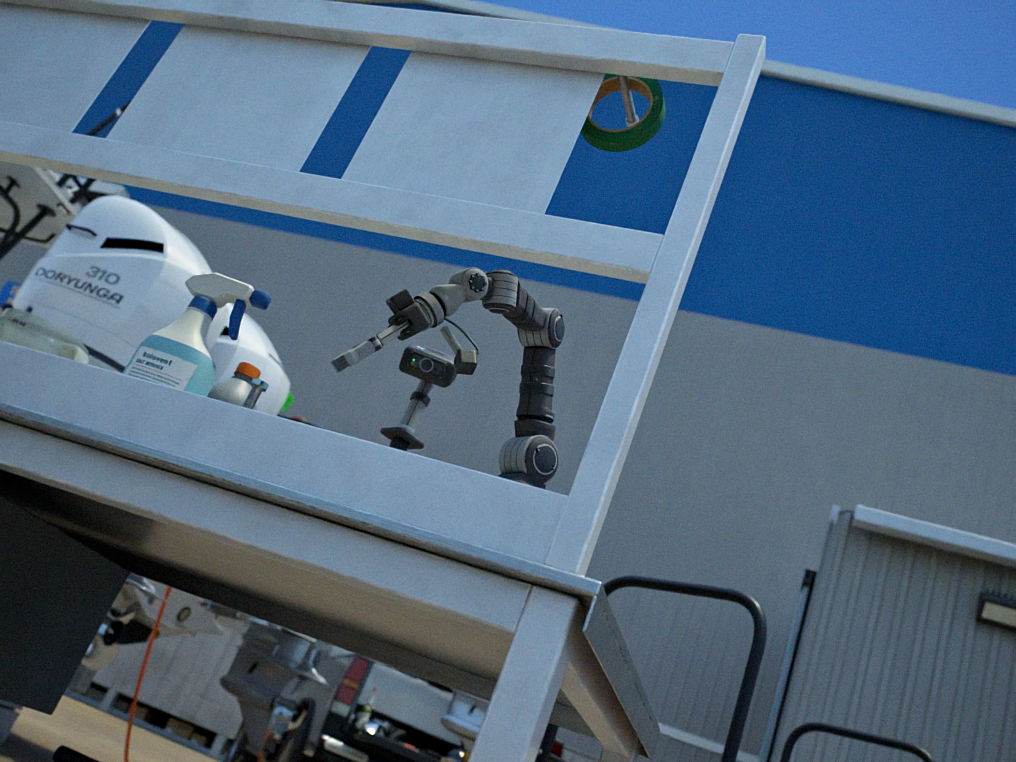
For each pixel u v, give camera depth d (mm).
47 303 4300
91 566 1594
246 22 1316
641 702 1185
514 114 1159
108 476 1004
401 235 1093
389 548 902
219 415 1001
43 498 1515
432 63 1230
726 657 15991
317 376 20367
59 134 1268
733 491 17357
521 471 1349
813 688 6557
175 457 972
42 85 1366
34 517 1458
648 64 1123
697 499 17412
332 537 919
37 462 1030
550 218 1040
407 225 1074
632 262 991
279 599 1564
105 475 1005
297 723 6437
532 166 1113
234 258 22455
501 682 818
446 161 1143
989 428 17001
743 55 1094
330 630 1592
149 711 17825
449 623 1192
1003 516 16220
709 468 17658
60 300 4287
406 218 1080
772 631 16041
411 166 1150
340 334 20785
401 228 1079
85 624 1611
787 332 18701
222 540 964
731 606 16378
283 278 21864
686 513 17326
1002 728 6216
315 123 1219
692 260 998
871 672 6535
